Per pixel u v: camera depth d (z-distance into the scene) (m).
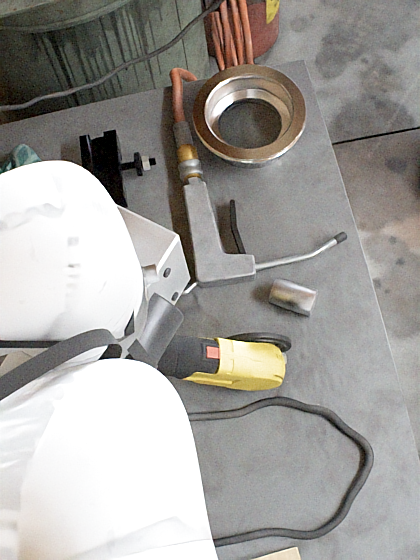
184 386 0.919
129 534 0.309
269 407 0.903
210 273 0.938
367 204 1.932
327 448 0.882
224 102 1.015
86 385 0.336
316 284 0.946
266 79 0.991
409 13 2.112
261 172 1.000
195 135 1.025
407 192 1.934
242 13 1.346
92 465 0.318
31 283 0.349
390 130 1.994
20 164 0.995
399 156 1.968
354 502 0.859
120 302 0.383
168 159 1.017
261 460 0.883
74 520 0.310
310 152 1.004
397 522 0.847
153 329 0.479
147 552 0.308
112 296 0.370
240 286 0.953
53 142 1.040
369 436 0.882
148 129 1.034
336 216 0.973
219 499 0.873
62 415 0.326
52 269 0.348
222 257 0.943
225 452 0.890
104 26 1.127
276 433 0.892
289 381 0.911
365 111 2.018
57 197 0.356
